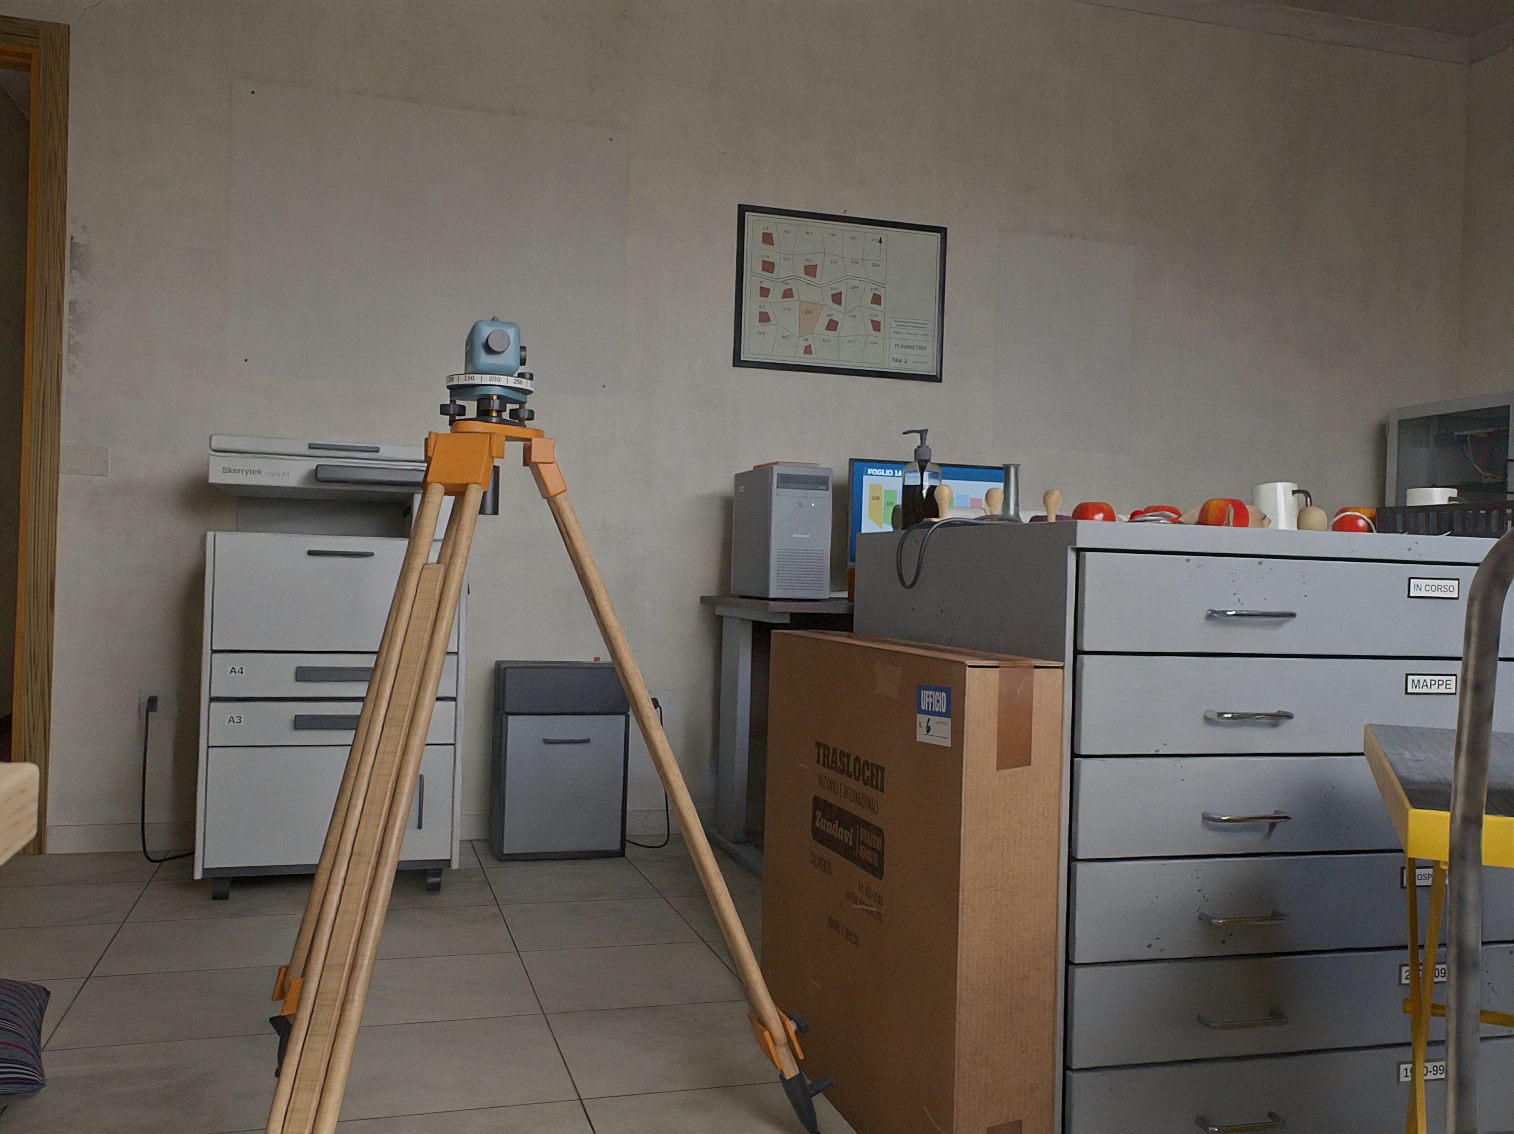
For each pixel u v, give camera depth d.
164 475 3.685
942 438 4.360
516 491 3.961
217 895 3.138
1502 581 0.863
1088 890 1.708
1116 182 4.542
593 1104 2.015
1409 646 1.850
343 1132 1.896
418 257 3.878
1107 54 4.530
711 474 4.134
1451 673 1.870
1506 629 1.898
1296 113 4.748
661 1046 2.267
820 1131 1.943
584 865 3.627
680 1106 2.017
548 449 1.739
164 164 3.683
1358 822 1.827
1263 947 1.784
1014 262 4.433
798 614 3.976
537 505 3.979
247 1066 2.133
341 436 3.818
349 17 3.822
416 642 1.578
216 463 3.099
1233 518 2.203
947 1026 1.663
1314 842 1.807
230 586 3.109
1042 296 4.463
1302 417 4.763
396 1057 2.185
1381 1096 1.838
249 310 3.746
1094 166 4.518
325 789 3.171
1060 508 4.486
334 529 3.748
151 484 3.676
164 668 3.687
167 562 3.688
